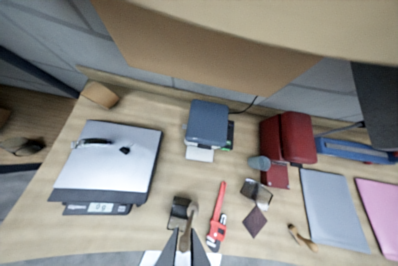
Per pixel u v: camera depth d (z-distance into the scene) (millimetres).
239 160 548
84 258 1053
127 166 424
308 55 194
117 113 514
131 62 252
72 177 393
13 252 378
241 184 521
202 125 414
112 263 1067
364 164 648
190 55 214
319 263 494
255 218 492
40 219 398
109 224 416
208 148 422
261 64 214
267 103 549
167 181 476
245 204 502
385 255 536
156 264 92
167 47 206
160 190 464
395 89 238
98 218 416
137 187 412
